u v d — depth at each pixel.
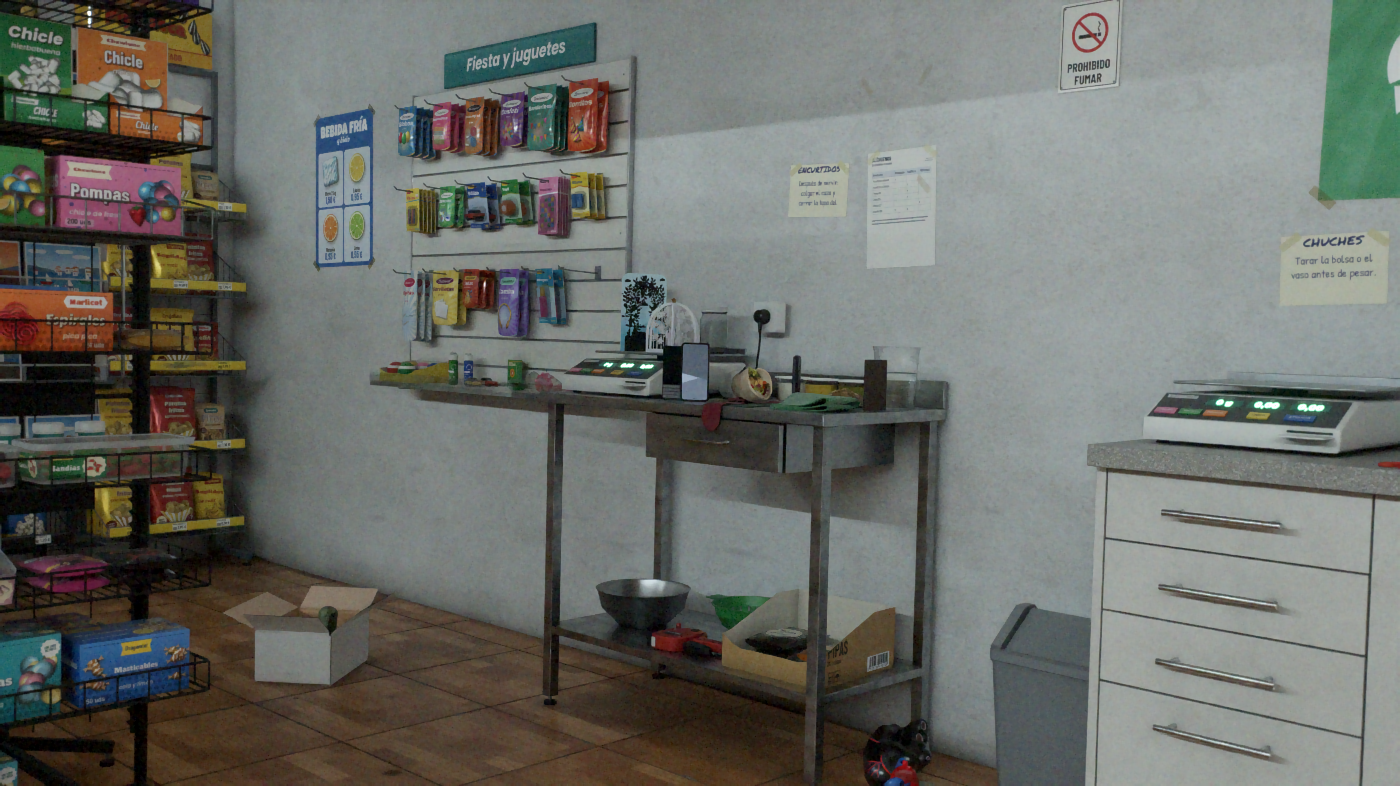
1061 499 3.048
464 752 3.211
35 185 2.183
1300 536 2.190
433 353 4.753
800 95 3.565
